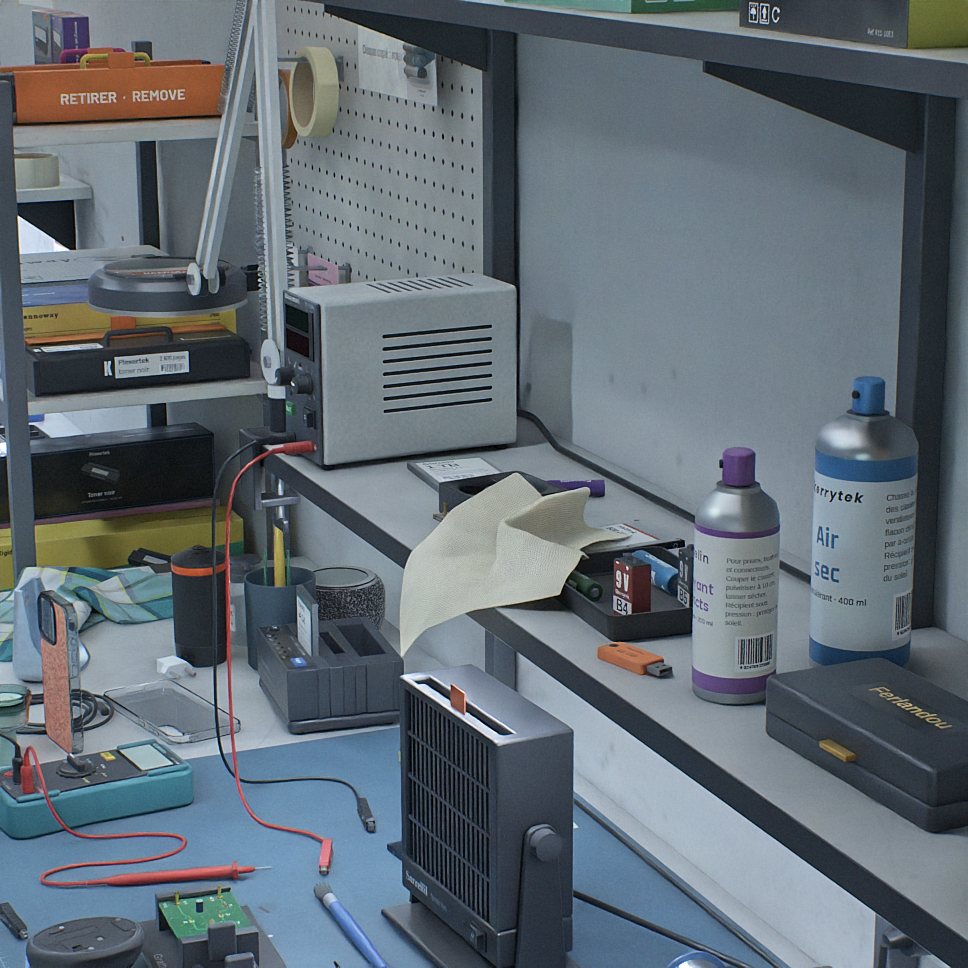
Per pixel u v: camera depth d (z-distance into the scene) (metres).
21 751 2.317
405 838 1.909
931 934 1.202
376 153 2.547
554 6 1.680
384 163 2.528
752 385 1.873
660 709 1.496
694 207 1.932
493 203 2.245
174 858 2.059
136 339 2.933
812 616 1.559
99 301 2.406
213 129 2.839
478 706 1.811
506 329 2.136
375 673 2.358
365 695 2.361
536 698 2.345
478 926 1.800
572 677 1.585
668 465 2.024
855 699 1.399
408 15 1.887
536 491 1.911
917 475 1.621
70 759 2.155
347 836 2.104
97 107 2.856
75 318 2.950
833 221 1.735
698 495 1.978
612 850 2.071
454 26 2.199
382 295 2.083
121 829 2.122
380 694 2.365
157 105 2.883
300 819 2.142
